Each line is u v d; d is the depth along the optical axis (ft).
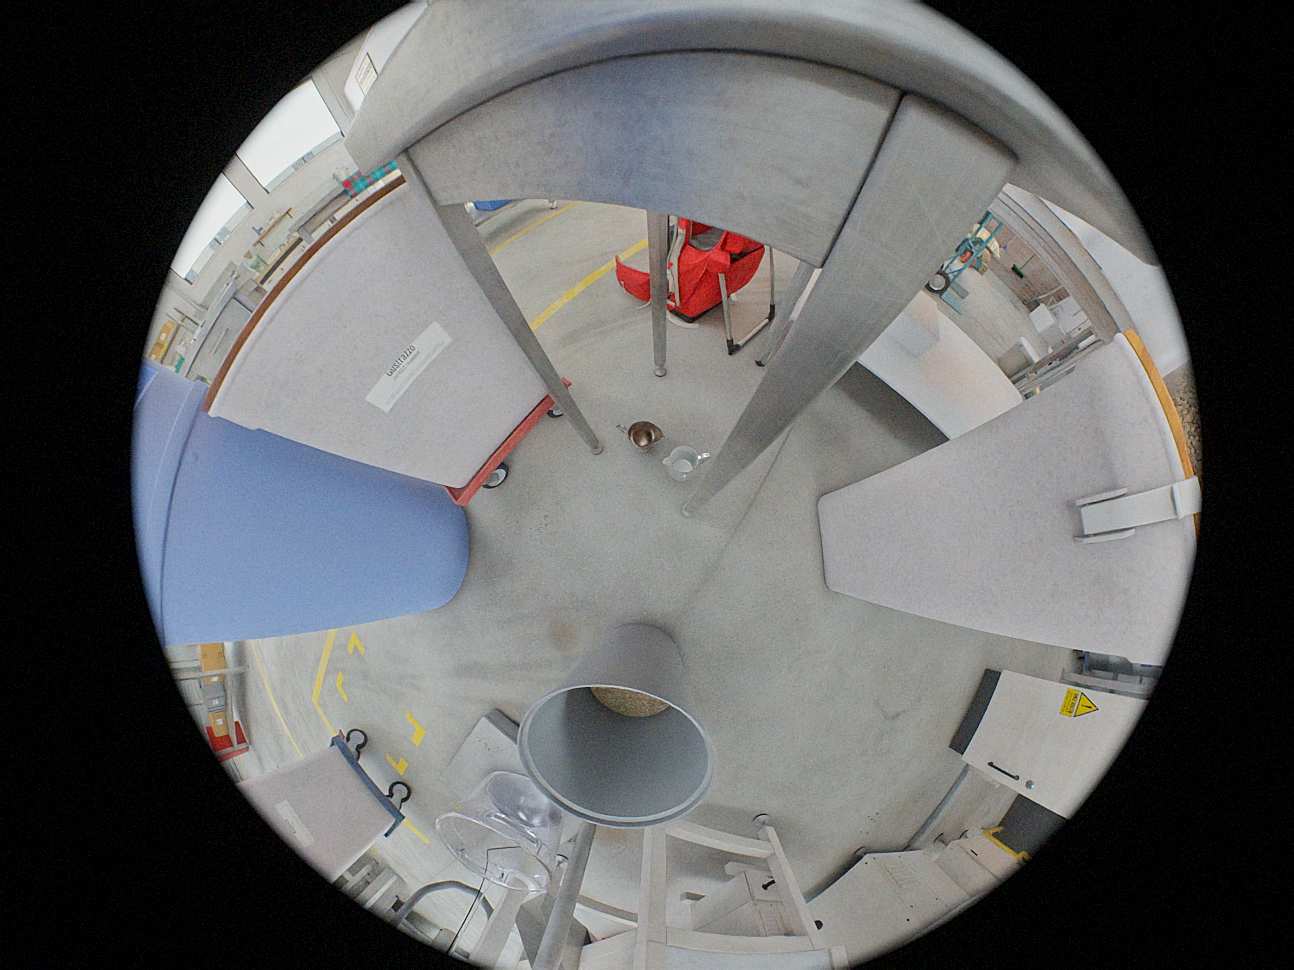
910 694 1.653
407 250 0.598
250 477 0.380
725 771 1.552
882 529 1.431
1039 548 0.415
